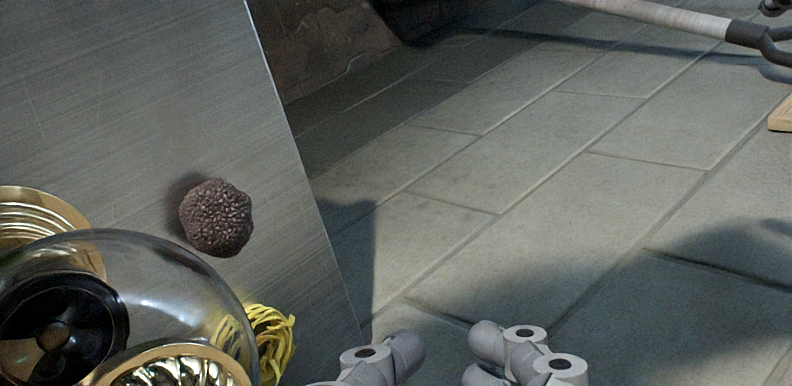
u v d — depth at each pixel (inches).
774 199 31.95
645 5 47.02
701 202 33.17
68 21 18.43
